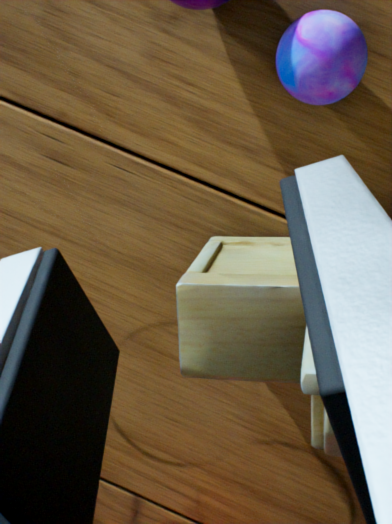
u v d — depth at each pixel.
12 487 0.054
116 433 0.345
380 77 0.268
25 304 0.069
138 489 0.353
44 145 0.305
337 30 0.235
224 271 0.255
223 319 0.233
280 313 0.228
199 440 0.336
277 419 0.324
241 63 0.277
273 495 0.337
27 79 0.298
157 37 0.281
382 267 0.051
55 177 0.309
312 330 0.050
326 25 0.236
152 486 0.351
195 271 0.247
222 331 0.235
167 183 0.299
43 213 0.315
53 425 0.064
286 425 0.324
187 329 0.237
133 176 0.301
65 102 0.297
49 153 0.306
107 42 0.286
